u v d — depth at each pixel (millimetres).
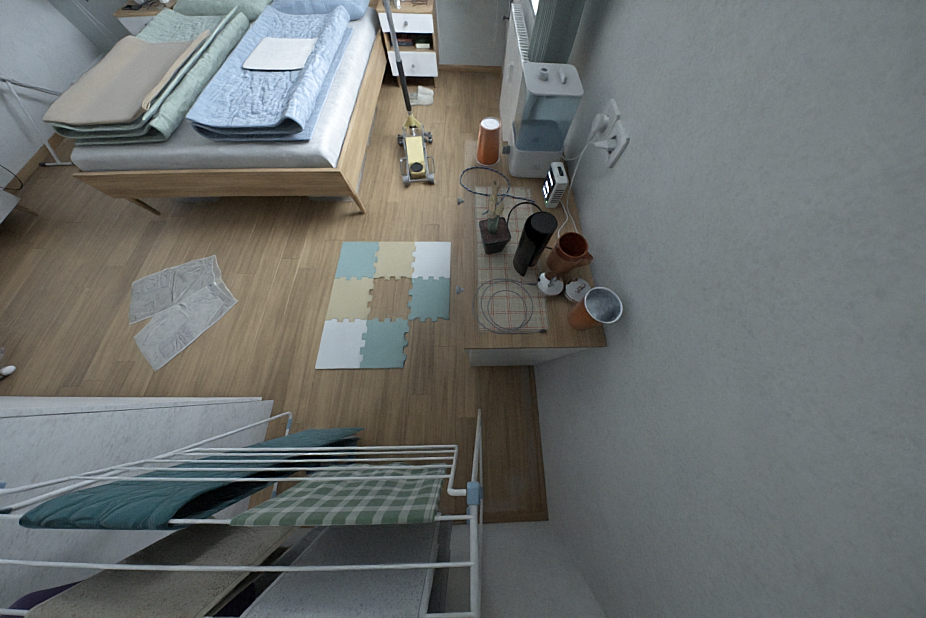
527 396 1303
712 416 345
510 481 1156
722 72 322
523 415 1267
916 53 171
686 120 381
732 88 310
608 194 604
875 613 191
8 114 1648
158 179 1329
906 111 178
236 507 1022
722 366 331
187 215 1664
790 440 256
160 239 1585
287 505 424
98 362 1280
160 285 1453
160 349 1313
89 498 398
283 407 1238
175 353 1307
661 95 430
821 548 228
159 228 1617
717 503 335
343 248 1592
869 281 202
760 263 285
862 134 202
